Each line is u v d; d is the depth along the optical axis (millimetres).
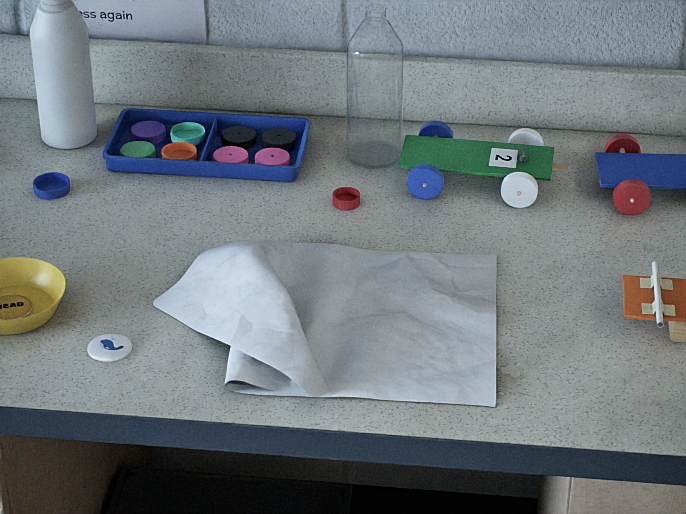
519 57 1967
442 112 1976
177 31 1994
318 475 2368
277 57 1959
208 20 1984
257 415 1529
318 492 2086
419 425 1518
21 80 2014
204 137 1939
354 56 1954
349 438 1512
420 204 1833
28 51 1990
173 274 1718
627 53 1949
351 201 1816
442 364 1585
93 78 2001
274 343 1560
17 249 1756
